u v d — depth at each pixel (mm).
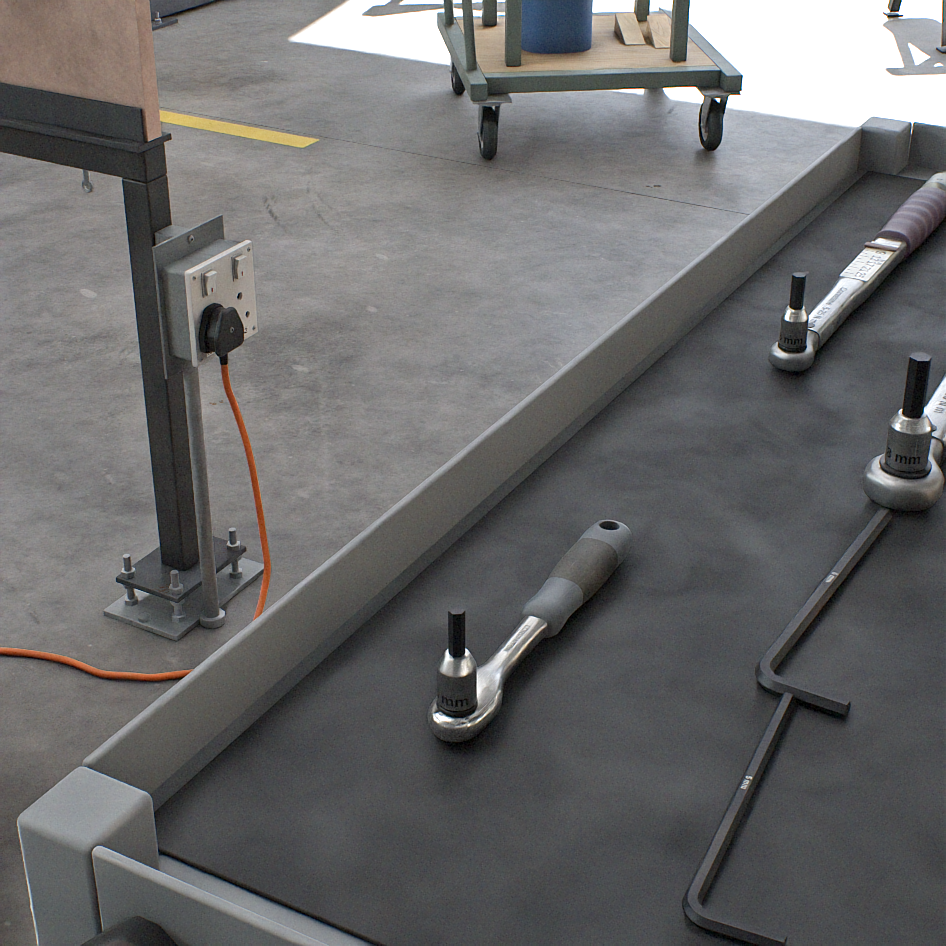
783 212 993
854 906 496
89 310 3092
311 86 4442
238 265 1970
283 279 3230
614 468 737
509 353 2927
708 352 847
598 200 3642
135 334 2995
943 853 516
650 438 763
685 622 629
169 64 4635
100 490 2487
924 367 677
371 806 535
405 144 3994
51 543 2351
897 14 5163
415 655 610
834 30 5004
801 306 811
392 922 489
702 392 806
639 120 4176
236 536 2369
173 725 545
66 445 2614
